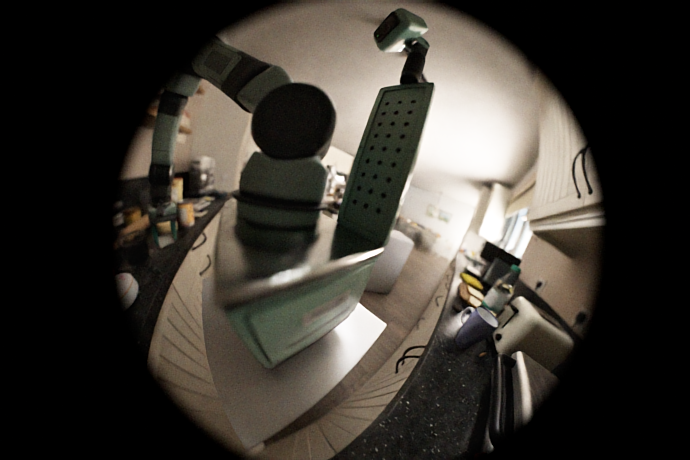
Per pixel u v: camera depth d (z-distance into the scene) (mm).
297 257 102
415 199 5917
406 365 303
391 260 1532
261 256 84
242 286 54
